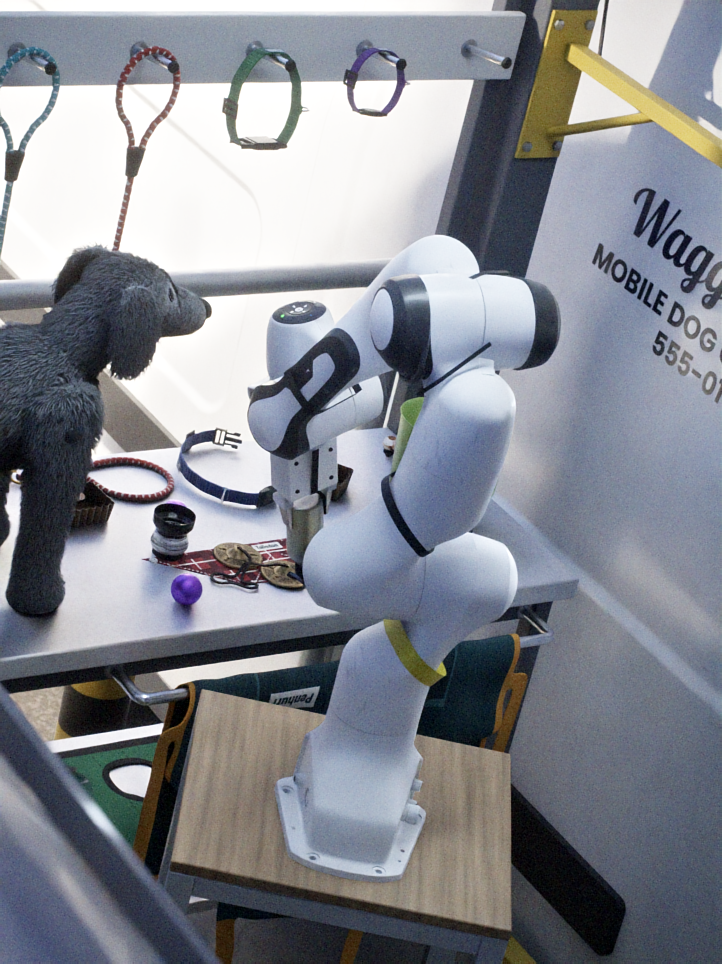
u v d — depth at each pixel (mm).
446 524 3255
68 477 3657
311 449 3700
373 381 3564
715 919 4303
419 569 3325
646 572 4383
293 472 3714
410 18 4014
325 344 3400
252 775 3541
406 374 3201
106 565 3911
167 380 5499
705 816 4301
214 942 4555
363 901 3367
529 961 4592
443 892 3415
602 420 4438
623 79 4058
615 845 4487
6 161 3722
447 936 3387
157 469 4167
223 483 4187
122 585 3875
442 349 3176
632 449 4384
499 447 3202
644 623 4398
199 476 4140
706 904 4317
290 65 3823
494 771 3669
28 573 3720
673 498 4315
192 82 3870
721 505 4226
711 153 3913
